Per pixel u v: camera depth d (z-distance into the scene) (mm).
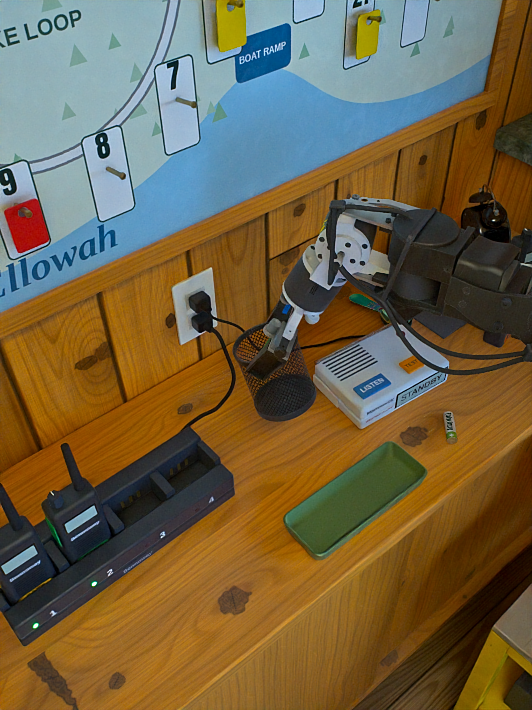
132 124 798
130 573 875
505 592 1650
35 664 800
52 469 987
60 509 780
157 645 812
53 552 835
